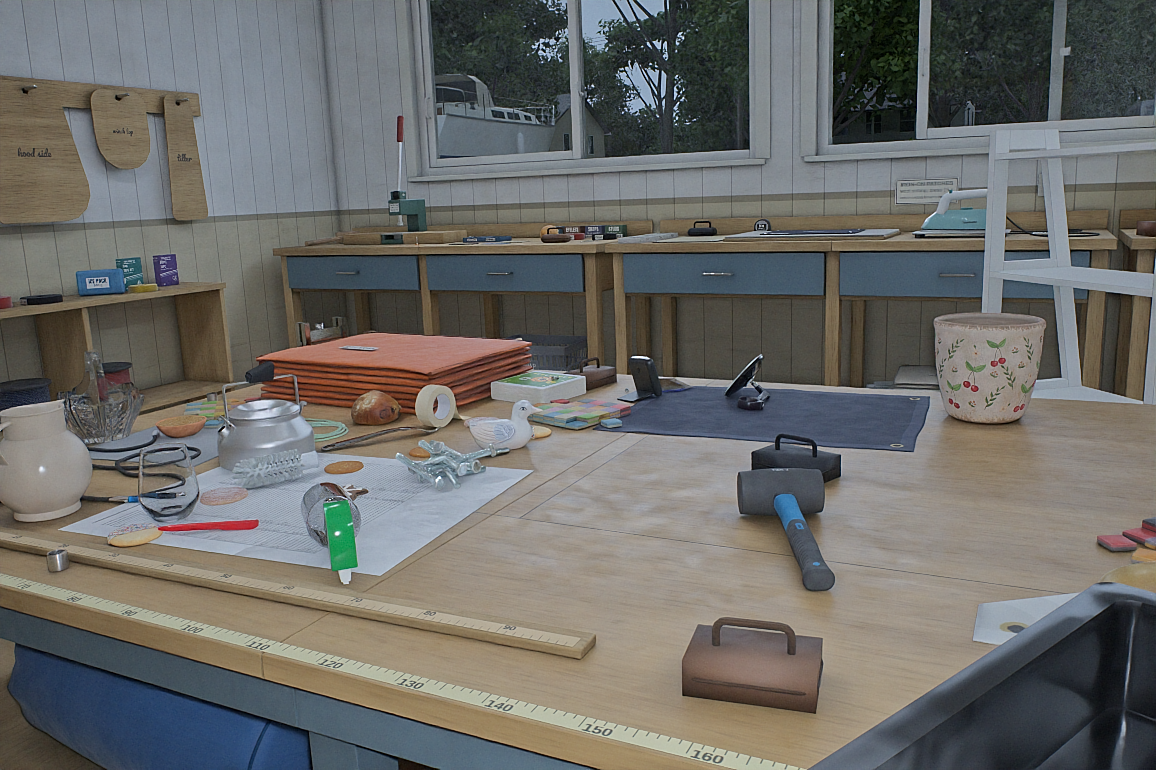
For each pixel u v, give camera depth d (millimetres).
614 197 4342
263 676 972
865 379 3984
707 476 1507
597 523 1312
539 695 865
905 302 3848
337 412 2077
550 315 4619
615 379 2293
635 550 1207
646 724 810
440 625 994
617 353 3834
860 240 3307
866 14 33063
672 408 1985
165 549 1275
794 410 1924
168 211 4103
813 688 812
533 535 1275
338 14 4838
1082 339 3513
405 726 947
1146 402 1960
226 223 4399
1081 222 3486
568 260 3832
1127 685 520
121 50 3847
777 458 1474
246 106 4466
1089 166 3454
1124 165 3403
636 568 1149
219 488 1513
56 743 1579
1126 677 519
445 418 1911
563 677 895
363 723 974
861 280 3319
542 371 2468
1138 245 2903
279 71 4643
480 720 846
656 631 982
